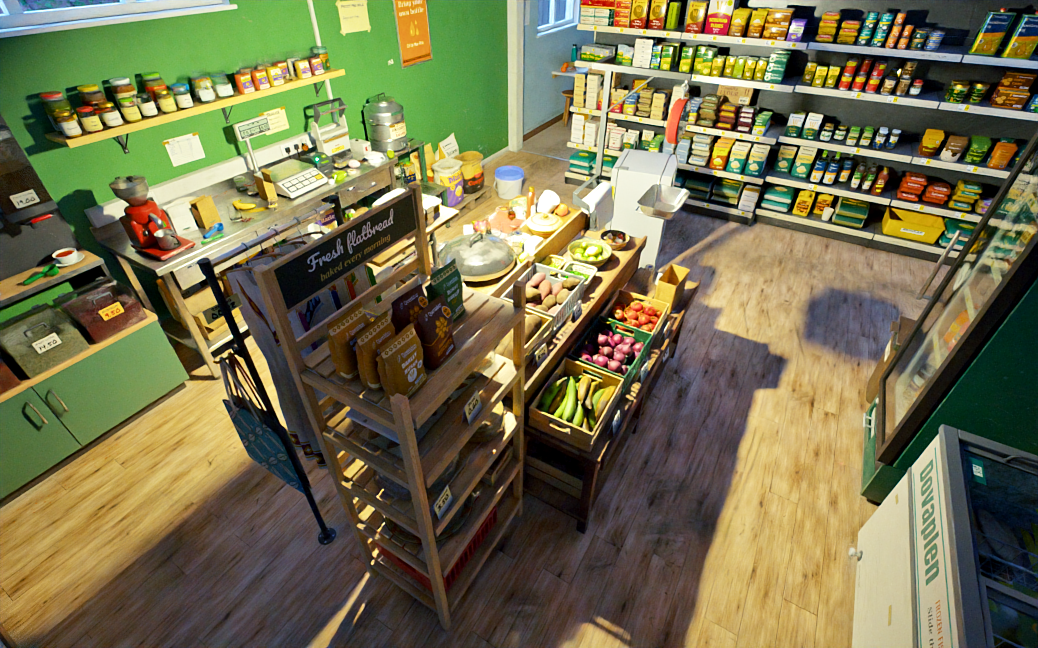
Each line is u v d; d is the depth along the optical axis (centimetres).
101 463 272.4
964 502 159.2
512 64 589.2
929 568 157.2
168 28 288.1
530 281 258.1
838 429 289.6
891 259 438.0
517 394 193.4
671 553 232.4
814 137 429.4
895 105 421.7
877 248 448.8
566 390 226.3
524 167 608.6
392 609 213.5
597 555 231.8
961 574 141.5
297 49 359.8
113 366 270.3
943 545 154.1
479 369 180.6
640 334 251.0
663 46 447.7
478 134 586.6
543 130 720.2
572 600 216.3
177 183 312.8
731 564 228.3
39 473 255.8
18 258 261.5
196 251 280.8
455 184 482.3
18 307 269.2
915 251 434.7
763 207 483.7
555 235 280.8
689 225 488.8
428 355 139.7
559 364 237.3
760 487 259.7
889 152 407.1
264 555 232.1
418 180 473.5
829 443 281.8
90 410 267.3
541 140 686.1
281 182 334.3
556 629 207.3
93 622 209.8
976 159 384.0
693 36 428.0
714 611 212.6
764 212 478.7
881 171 424.4
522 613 212.2
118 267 304.7
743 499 254.2
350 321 134.8
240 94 316.6
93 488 260.2
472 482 175.4
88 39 259.3
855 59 392.8
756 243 460.5
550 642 203.5
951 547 149.5
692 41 474.6
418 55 463.2
